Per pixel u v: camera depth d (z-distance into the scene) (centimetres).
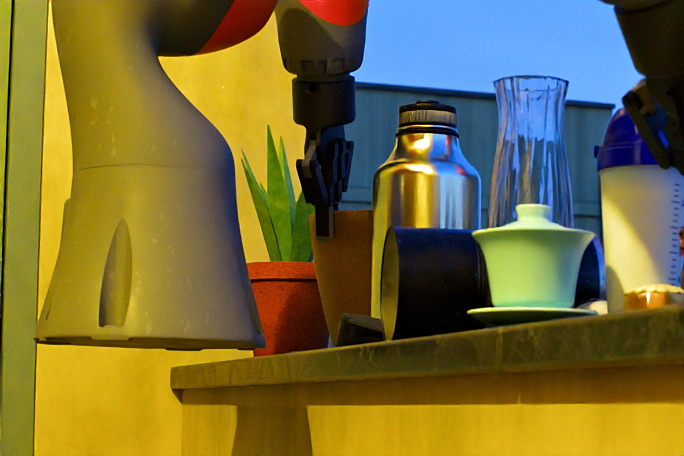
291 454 180.7
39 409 235.9
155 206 160.3
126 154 161.3
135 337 156.0
